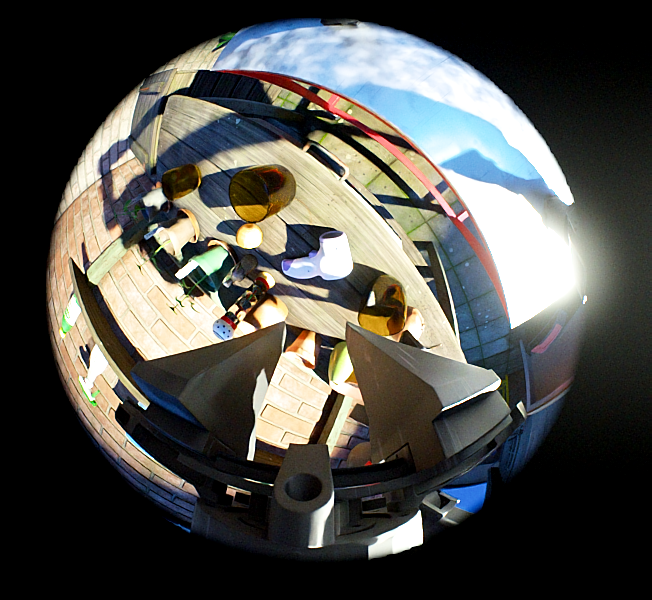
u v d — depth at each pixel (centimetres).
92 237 20.1
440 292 59.0
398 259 24.6
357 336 7.6
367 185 82.9
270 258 36.9
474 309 99.1
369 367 6.2
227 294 52.4
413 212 81.5
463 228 48.4
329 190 21.6
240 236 28.3
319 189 22.1
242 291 54.4
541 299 10.8
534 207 5.9
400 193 77.6
